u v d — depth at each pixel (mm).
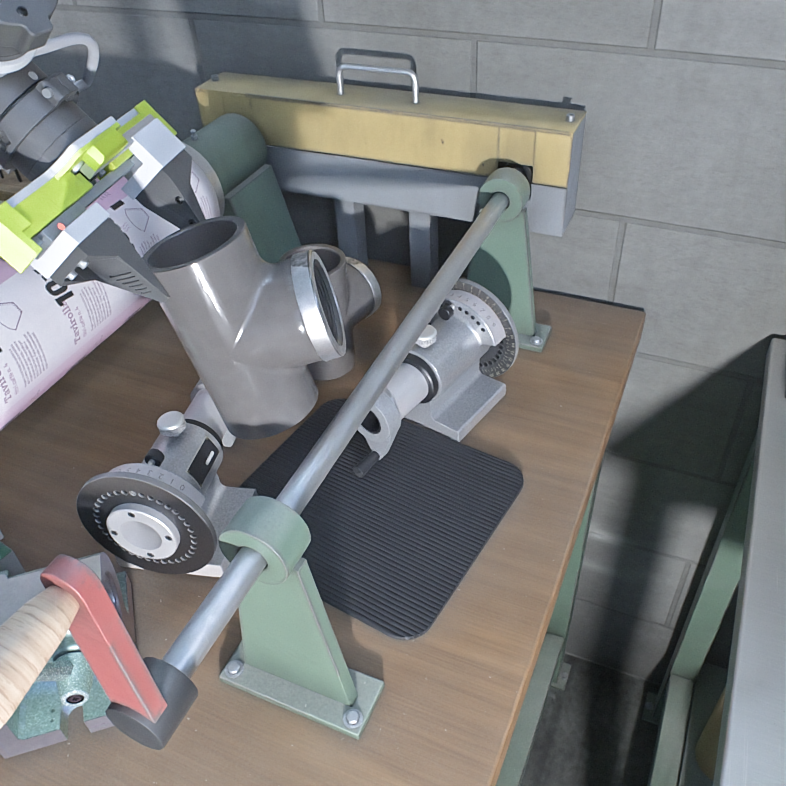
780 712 588
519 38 857
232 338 512
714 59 789
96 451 846
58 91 452
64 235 435
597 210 949
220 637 663
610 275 998
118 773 577
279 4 949
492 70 893
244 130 952
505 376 911
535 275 1045
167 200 537
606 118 874
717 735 1149
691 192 887
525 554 715
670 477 1172
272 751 586
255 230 974
